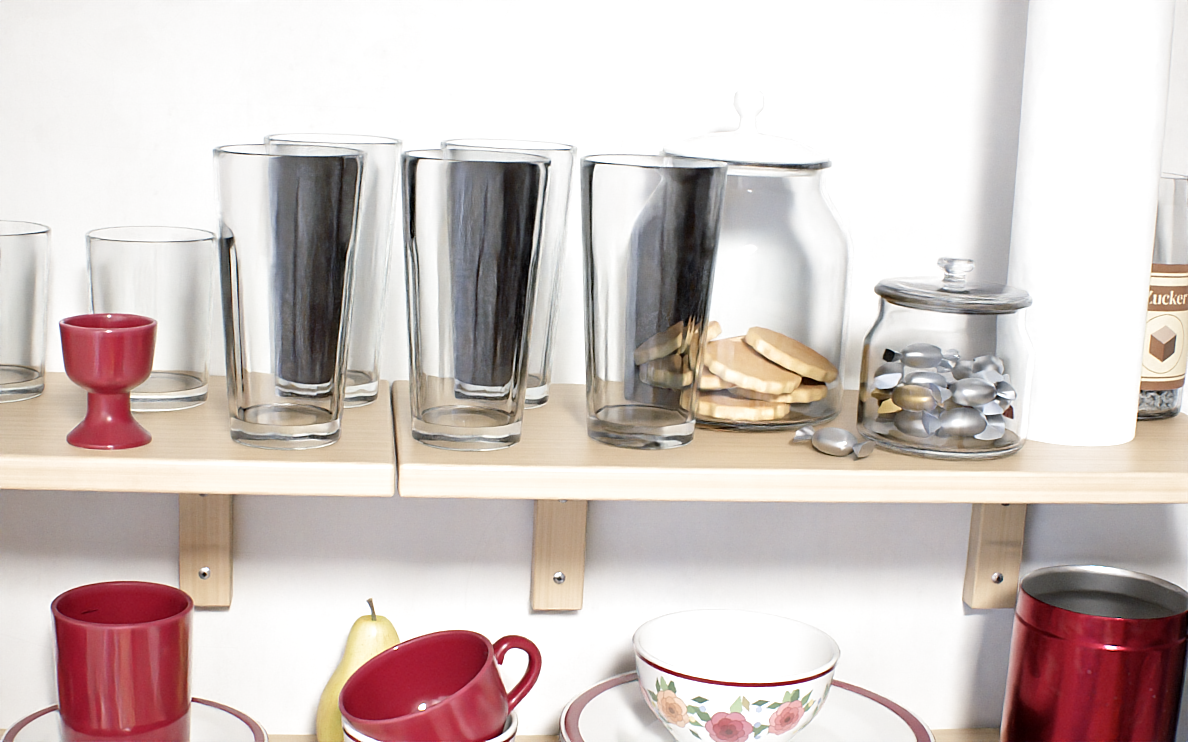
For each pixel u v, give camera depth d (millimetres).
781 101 1083
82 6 1016
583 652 1138
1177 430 1046
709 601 1143
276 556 1098
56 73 1022
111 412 877
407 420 973
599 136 1073
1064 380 986
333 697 1041
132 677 955
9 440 880
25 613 1084
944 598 1165
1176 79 1114
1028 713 1025
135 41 1024
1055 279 979
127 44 1024
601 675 1143
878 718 1069
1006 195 1115
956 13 1087
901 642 1167
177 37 1027
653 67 1069
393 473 878
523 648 981
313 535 1099
